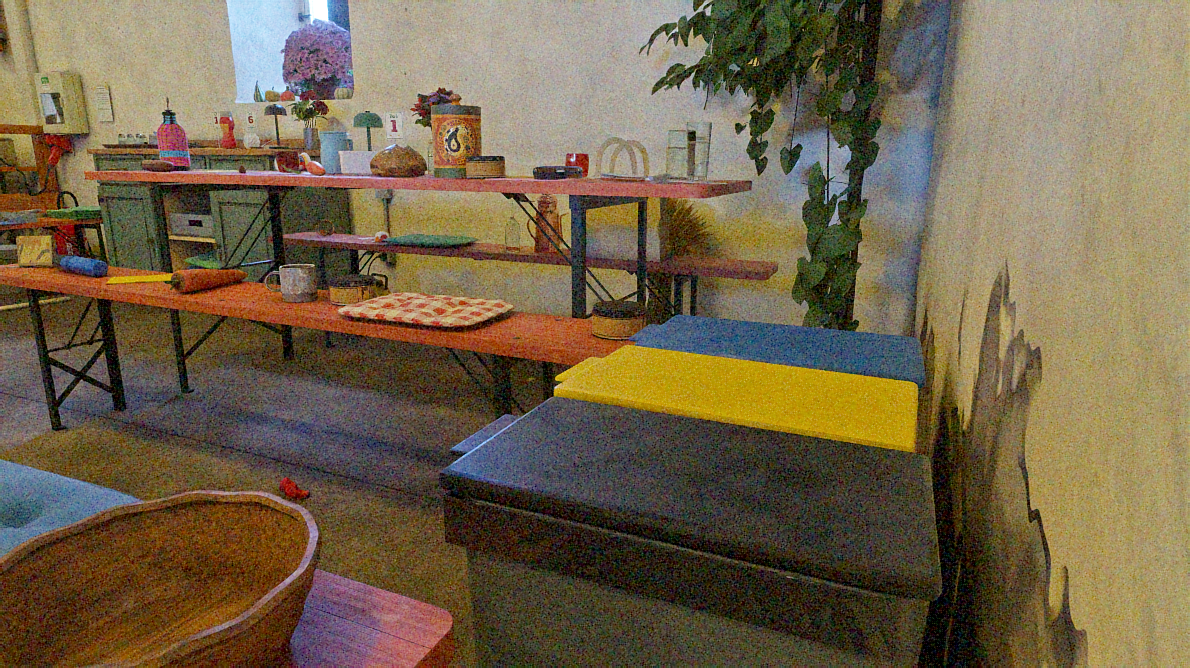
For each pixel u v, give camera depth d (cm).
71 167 464.1
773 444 60.8
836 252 209.4
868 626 43.7
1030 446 39.2
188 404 234.4
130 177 226.9
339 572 140.2
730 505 49.9
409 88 341.8
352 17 348.0
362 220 372.0
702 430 63.8
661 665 51.3
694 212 273.4
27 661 45.5
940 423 96.5
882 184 264.3
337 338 321.8
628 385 76.3
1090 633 25.6
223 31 384.1
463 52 325.2
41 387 250.1
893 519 48.2
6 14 446.2
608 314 133.7
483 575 56.3
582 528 50.9
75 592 50.2
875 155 203.7
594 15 295.4
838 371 84.3
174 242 378.0
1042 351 39.0
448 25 325.3
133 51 415.7
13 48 450.9
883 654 43.7
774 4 177.6
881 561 43.1
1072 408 31.5
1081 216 33.5
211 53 389.9
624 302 141.1
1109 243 28.4
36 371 268.6
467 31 321.9
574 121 310.0
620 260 242.1
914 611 43.4
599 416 67.0
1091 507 27.1
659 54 287.8
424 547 149.5
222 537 55.5
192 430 212.2
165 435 208.2
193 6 387.6
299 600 45.6
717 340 95.9
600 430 63.6
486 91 324.7
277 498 54.9
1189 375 19.8
